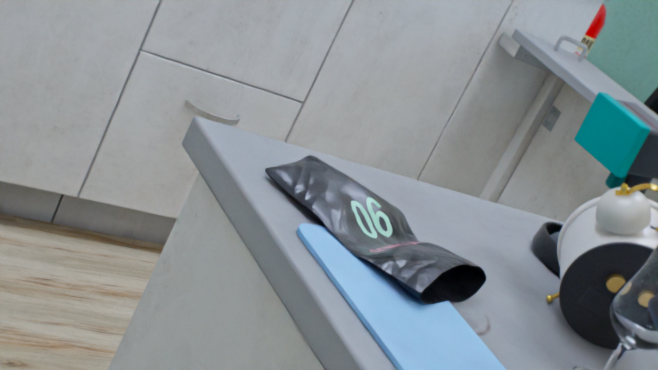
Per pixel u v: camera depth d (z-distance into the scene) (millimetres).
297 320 813
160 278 989
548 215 2615
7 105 2031
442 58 2475
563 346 970
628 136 1057
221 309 903
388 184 1099
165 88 2171
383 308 831
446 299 906
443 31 2435
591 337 1005
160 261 994
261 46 2228
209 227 939
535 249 1151
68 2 1984
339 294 824
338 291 827
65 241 2253
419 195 1120
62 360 1912
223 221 923
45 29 1990
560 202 2593
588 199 2530
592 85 2335
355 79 2387
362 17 2310
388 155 2549
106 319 2088
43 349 1911
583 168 2557
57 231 2271
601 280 971
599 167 2521
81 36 2030
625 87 3414
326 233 897
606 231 968
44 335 1947
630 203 951
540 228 1166
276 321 840
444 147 2622
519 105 2669
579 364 953
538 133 2684
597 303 985
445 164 2653
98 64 2076
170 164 2270
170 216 2339
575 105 2608
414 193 1117
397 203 1064
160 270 992
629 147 1055
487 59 2541
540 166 2661
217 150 944
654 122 1084
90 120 2129
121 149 2196
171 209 2331
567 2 2569
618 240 953
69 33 2016
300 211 922
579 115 2593
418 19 2384
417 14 2376
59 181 2166
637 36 3321
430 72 2479
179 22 2111
